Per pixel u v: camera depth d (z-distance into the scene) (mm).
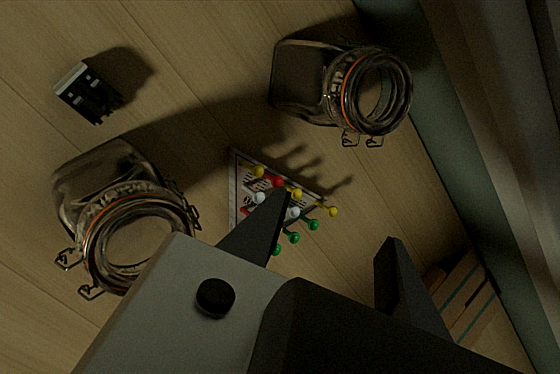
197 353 63
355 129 322
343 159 464
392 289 135
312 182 450
